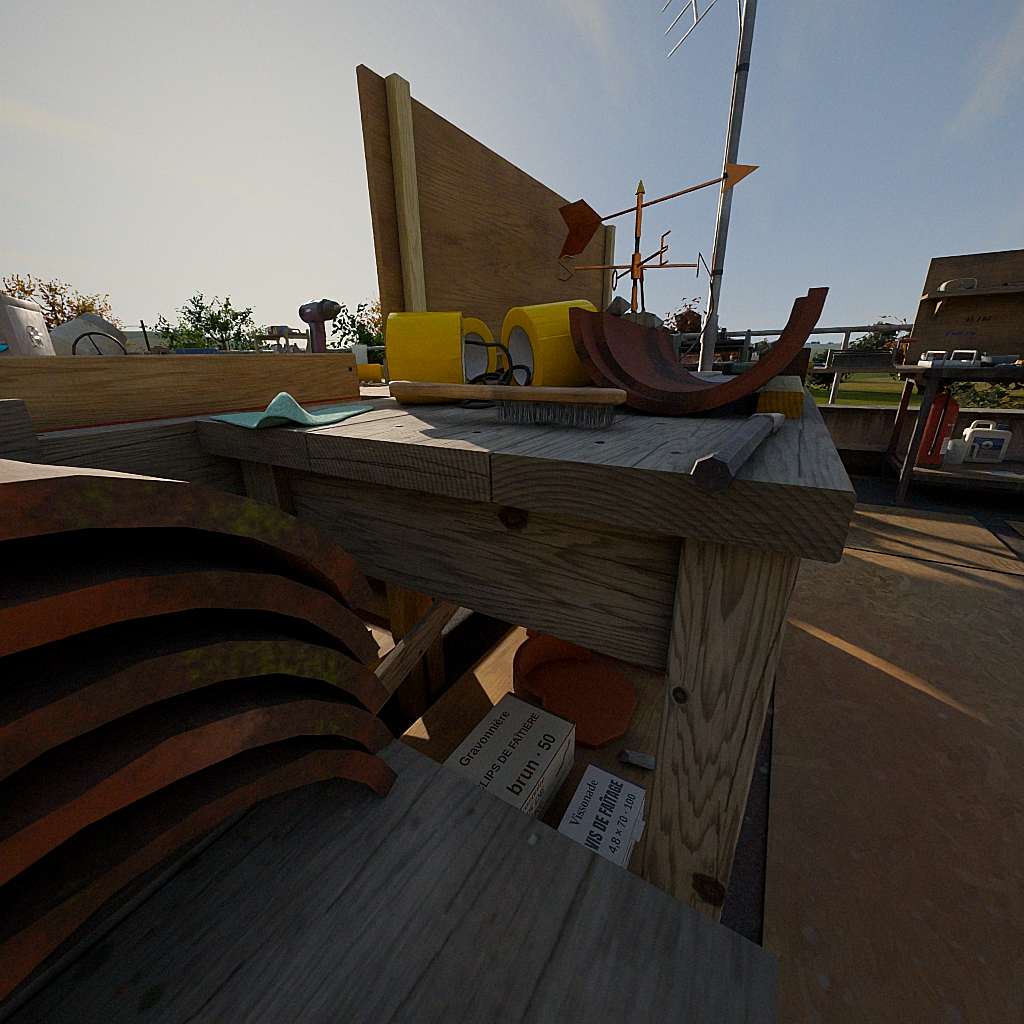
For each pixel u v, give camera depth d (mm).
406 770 224
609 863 181
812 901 768
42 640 100
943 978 671
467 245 1069
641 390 535
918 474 2632
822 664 1344
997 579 1808
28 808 104
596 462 290
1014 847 843
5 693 105
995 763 1014
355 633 179
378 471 398
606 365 547
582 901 169
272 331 5936
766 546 248
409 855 185
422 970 151
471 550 445
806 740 1084
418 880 176
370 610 1332
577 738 831
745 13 1432
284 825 199
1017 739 1074
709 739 342
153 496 112
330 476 530
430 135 916
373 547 527
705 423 437
